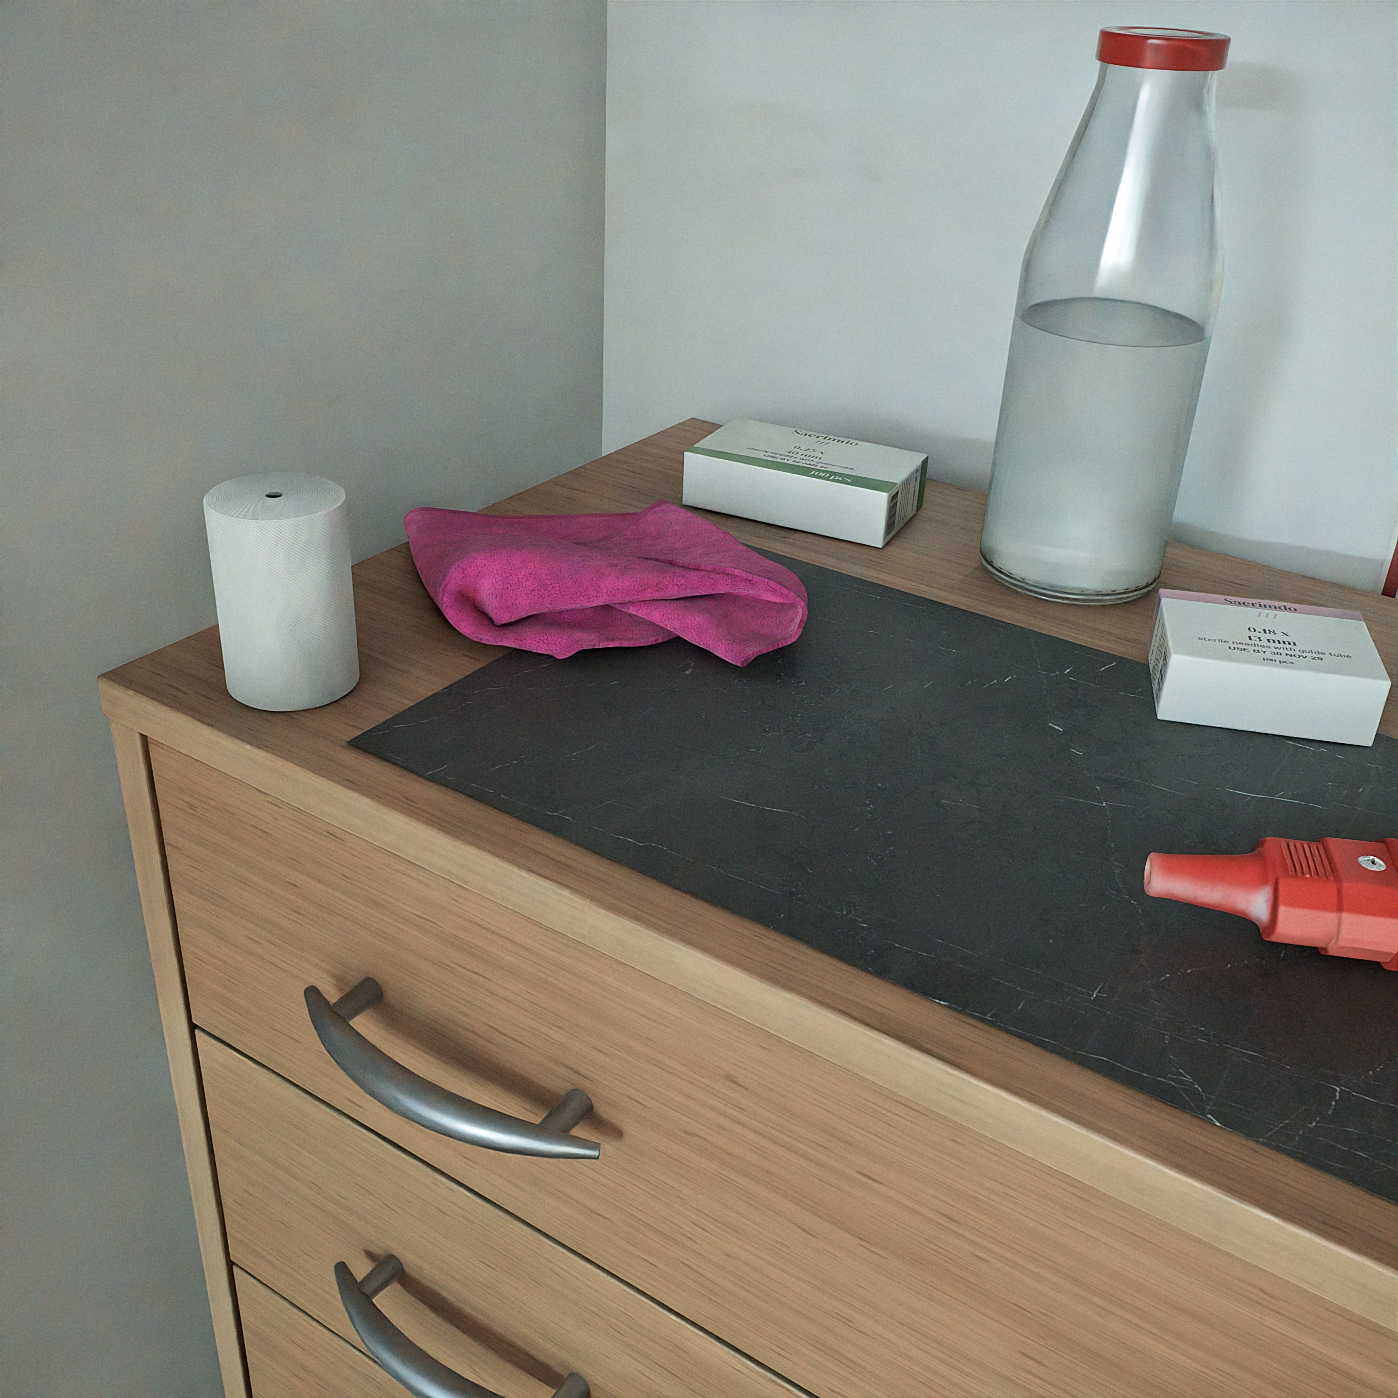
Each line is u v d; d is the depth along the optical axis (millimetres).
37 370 624
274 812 537
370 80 726
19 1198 758
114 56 611
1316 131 678
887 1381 469
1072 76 727
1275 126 686
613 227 910
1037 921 453
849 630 622
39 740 682
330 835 523
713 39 825
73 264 623
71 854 717
